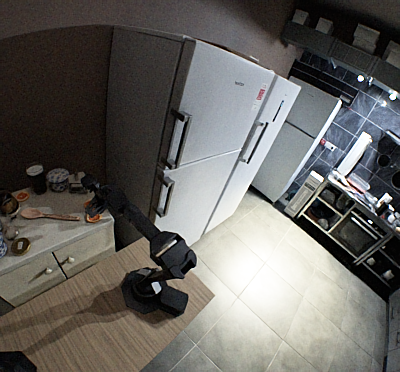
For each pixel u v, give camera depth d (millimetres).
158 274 600
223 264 1940
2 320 461
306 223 2966
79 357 501
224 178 1453
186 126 705
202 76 653
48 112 857
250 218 2629
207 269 1841
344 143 2585
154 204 1015
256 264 2061
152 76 712
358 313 1864
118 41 796
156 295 723
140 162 978
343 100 2255
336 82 2229
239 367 1222
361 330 1683
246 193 3062
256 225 2557
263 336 1462
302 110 2289
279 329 1543
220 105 846
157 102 741
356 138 2441
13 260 542
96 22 738
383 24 1284
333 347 1482
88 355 518
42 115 840
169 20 996
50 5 539
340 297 1997
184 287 848
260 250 2237
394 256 2129
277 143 2681
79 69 842
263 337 1455
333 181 2406
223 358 1252
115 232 1729
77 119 1015
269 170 2908
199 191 1271
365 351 1480
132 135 953
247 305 1660
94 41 799
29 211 704
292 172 2667
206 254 1973
